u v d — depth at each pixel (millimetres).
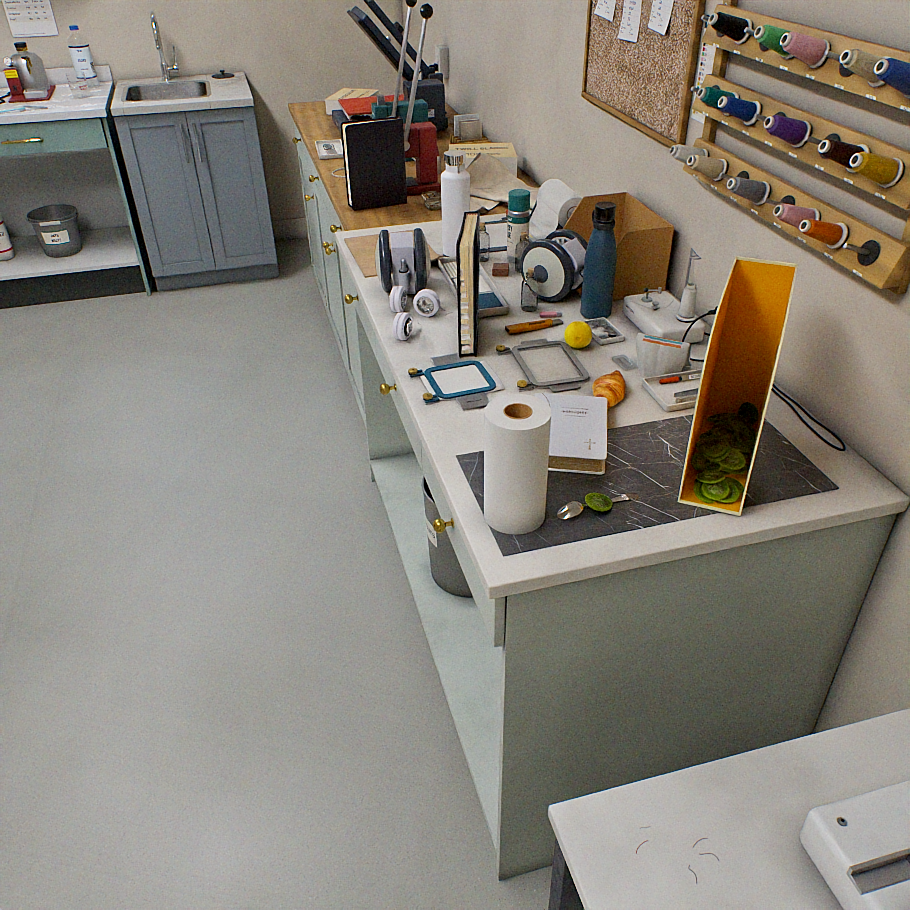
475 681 2074
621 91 2091
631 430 1541
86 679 2220
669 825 1105
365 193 2573
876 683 1543
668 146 1904
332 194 2723
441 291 2054
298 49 4239
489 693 2044
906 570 1416
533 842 1714
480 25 3101
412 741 2049
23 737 2075
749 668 1560
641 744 1610
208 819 1890
